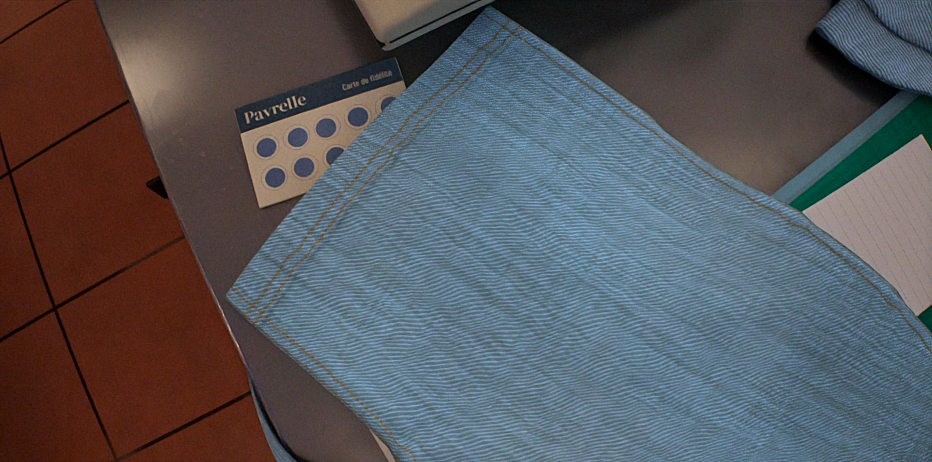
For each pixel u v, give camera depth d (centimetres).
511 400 30.8
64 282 124.2
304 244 32.4
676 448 30.5
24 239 126.3
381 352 31.3
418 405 30.8
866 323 31.5
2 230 126.8
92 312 122.8
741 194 34.1
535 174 33.3
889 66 34.9
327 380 30.9
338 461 32.3
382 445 30.5
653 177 34.5
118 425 118.1
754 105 35.9
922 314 32.8
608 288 31.8
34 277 124.5
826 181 34.5
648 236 33.2
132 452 117.0
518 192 32.7
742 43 36.8
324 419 32.8
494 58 36.2
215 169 35.7
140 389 119.5
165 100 36.6
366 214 32.6
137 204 127.3
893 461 30.9
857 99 35.9
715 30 37.0
